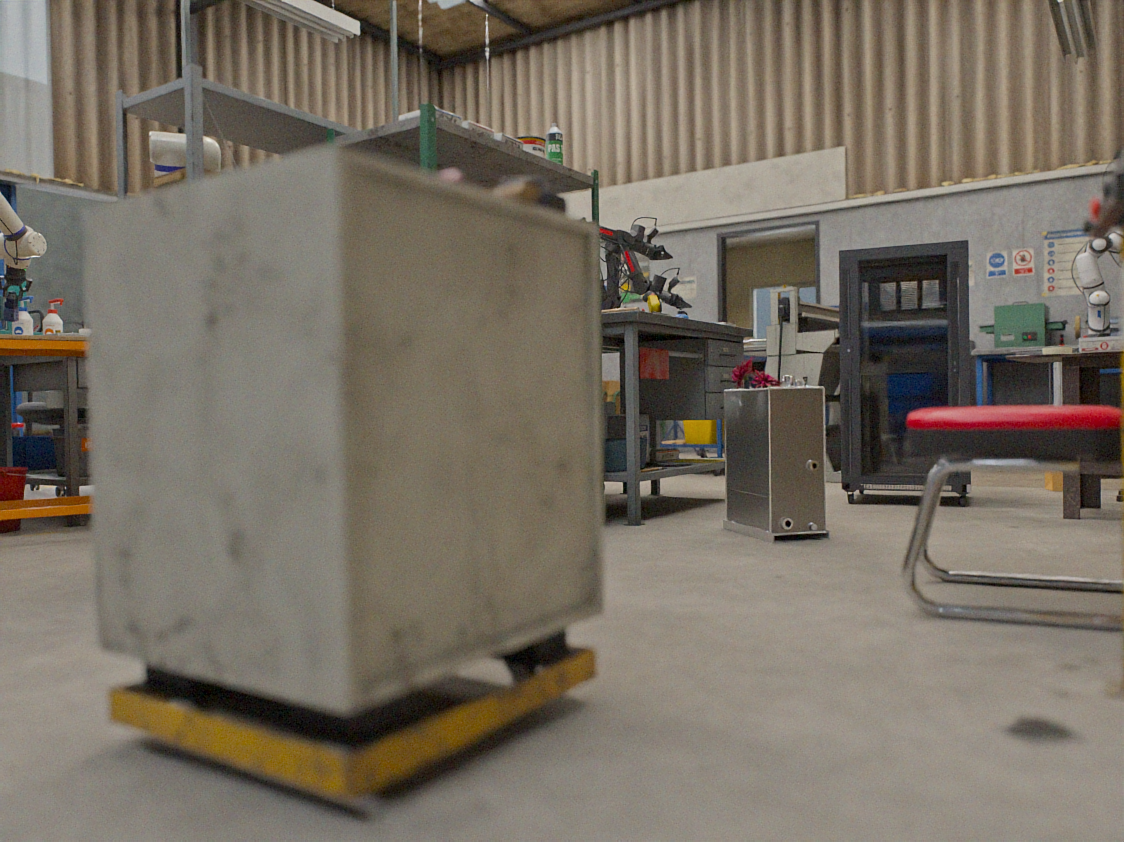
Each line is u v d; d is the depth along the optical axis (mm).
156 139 3590
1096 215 1538
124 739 1325
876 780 1137
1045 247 7008
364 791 1041
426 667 1120
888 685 1515
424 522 1131
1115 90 6777
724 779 1149
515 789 1130
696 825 1024
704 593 2279
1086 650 1701
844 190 7857
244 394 1094
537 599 1335
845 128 7882
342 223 1004
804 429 3114
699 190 8615
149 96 2750
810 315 5526
